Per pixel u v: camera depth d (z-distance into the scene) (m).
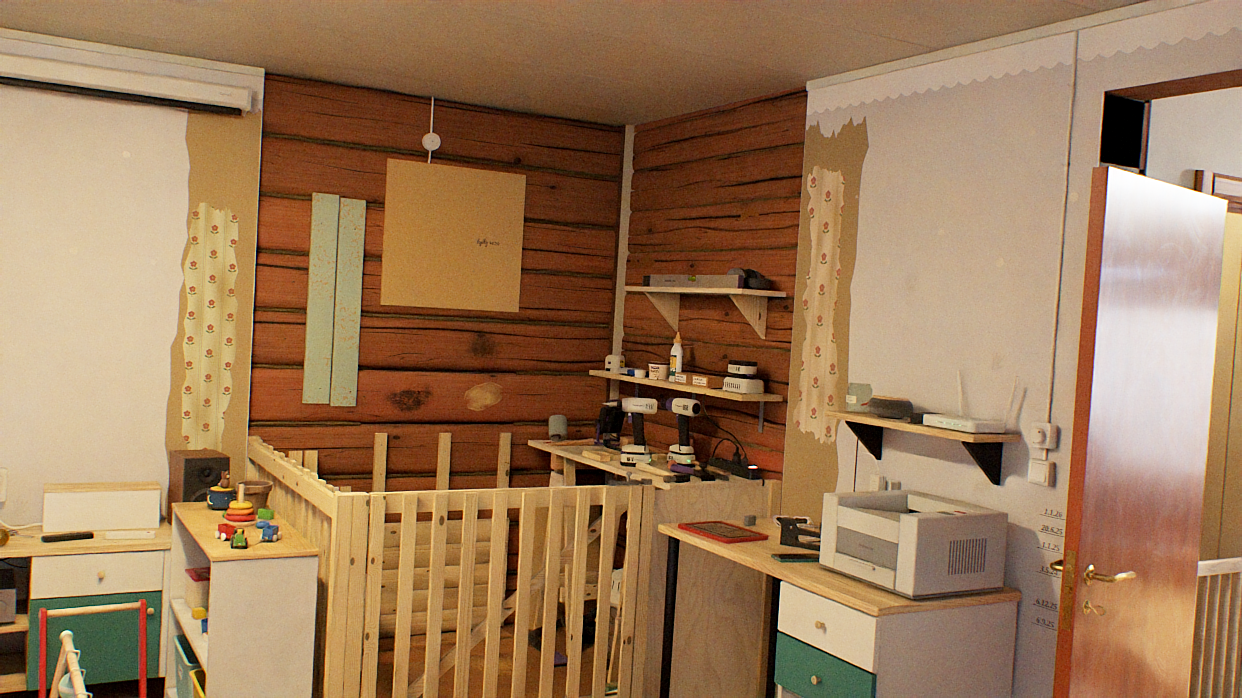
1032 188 3.029
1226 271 3.834
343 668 3.195
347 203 4.439
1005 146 3.115
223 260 4.197
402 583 3.264
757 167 4.208
